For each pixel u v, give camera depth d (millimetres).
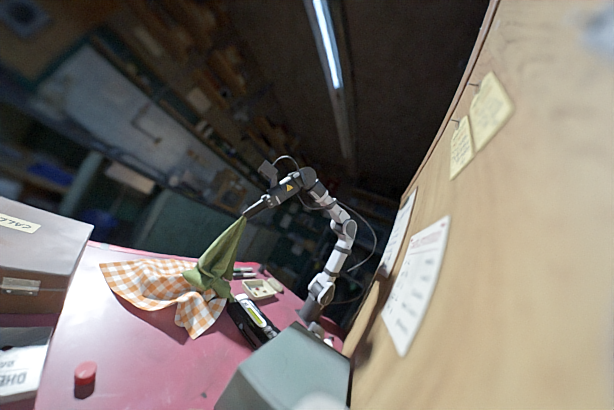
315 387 118
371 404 81
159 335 130
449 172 178
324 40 884
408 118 1402
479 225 85
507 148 65
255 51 1406
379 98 1387
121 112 684
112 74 501
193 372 114
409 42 741
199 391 95
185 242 1223
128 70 542
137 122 831
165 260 290
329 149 2885
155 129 997
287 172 3212
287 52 1306
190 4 558
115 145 730
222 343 192
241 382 98
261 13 915
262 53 1411
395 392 70
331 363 172
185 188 1189
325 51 974
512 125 59
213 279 278
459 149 152
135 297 149
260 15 938
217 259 339
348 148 2165
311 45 1137
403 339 112
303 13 843
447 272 107
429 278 131
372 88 1319
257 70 1654
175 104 1064
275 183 380
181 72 960
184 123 1205
